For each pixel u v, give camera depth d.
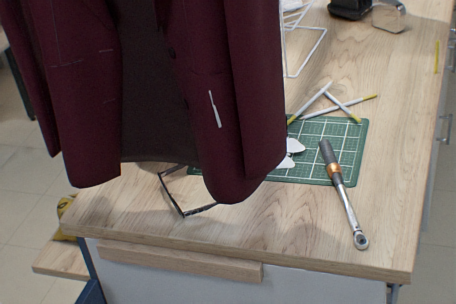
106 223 1.405
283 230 1.326
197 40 1.080
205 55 1.089
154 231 1.369
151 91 1.275
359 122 1.534
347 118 1.583
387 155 1.465
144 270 1.440
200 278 1.400
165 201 1.437
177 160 1.353
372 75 1.717
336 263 1.252
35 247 2.732
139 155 1.367
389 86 1.669
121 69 1.257
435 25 1.874
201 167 1.282
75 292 2.516
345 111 1.582
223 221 1.367
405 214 1.319
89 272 1.508
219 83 1.116
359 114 1.594
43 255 1.674
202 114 1.160
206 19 1.059
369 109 1.604
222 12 1.065
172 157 1.353
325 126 1.569
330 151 1.448
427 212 2.331
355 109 1.611
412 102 1.605
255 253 1.302
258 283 1.319
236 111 1.161
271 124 1.174
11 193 3.024
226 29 1.083
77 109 1.242
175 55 1.179
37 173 3.116
